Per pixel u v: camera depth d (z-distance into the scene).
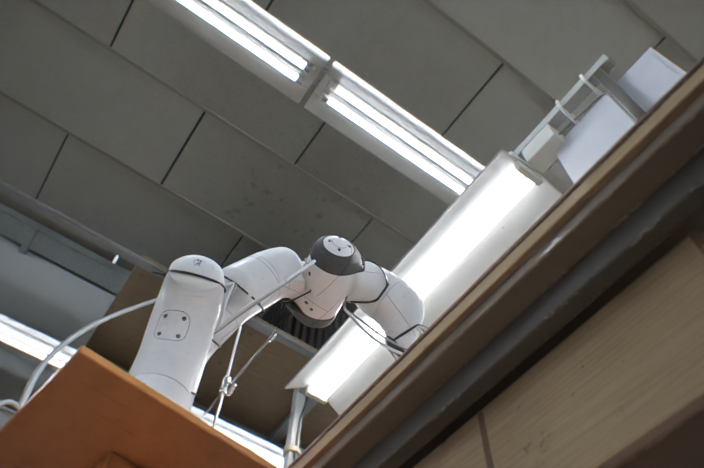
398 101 3.482
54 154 3.711
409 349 0.823
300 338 3.547
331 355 2.067
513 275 0.722
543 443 0.641
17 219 3.861
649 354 0.585
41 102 3.540
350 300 1.338
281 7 3.235
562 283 0.693
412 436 0.791
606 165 0.664
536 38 3.281
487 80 3.775
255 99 3.497
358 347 2.013
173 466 0.804
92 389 0.733
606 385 0.610
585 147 1.551
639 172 0.633
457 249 1.845
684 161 0.625
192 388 0.963
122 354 3.256
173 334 0.995
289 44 2.275
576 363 0.661
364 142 2.457
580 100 1.663
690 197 0.601
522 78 3.388
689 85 0.615
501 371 0.727
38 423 0.767
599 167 0.673
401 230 3.930
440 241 1.829
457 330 0.764
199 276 1.034
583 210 0.671
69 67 3.428
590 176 0.679
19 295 3.716
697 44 3.279
